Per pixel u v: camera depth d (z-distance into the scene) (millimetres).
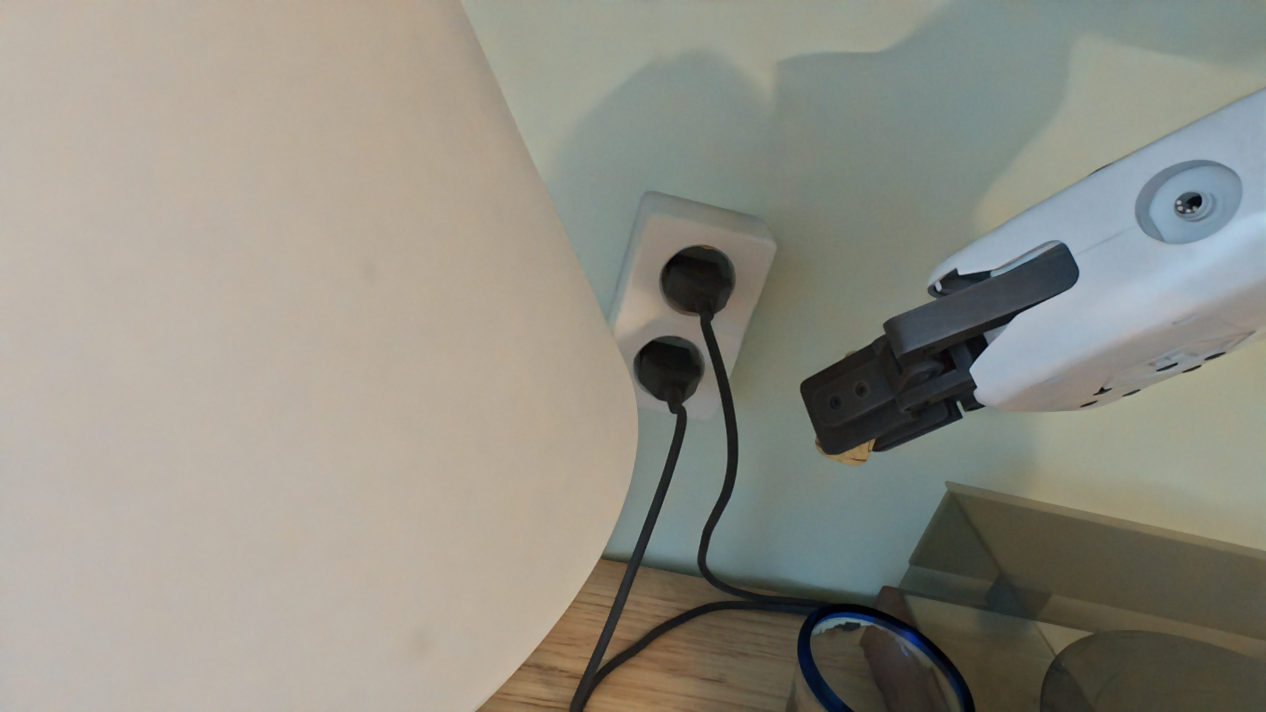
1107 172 229
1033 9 428
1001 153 461
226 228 89
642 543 396
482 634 114
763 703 490
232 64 89
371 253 101
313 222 95
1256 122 209
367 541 102
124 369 84
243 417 91
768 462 553
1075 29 433
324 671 99
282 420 94
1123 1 428
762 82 438
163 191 85
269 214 92
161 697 90
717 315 456
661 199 451
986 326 250
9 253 78
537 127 445
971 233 482
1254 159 207
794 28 427
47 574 84
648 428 537
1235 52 443
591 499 137
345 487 99
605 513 140
